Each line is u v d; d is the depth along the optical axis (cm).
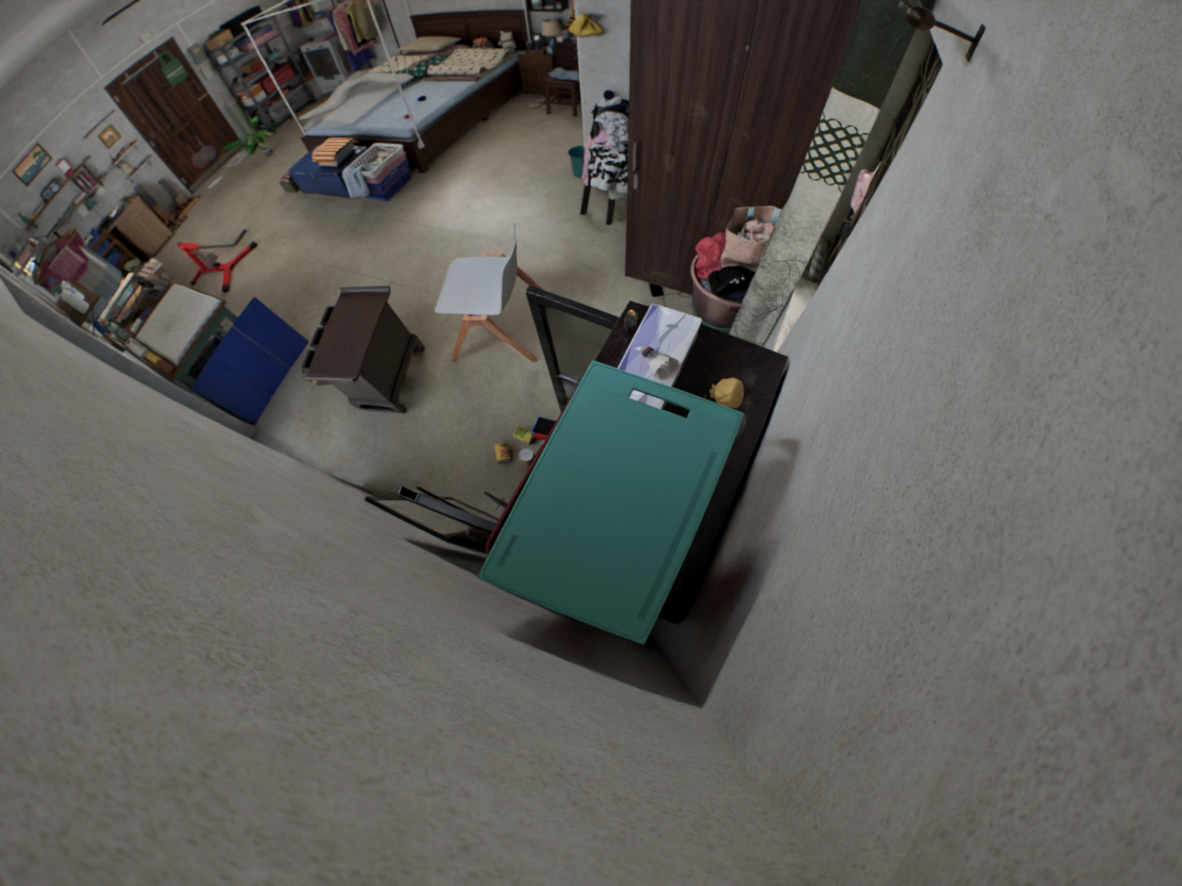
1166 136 7.1
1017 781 9.3
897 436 36.8
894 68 70.5
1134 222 11.2
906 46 62.7
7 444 14.9
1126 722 6.5
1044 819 6.9
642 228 239.9
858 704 23.2
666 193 207.9
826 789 20.2
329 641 25.7
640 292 291.8
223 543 31.4
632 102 159.3
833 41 99.2
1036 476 17.3
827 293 98.0
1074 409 15.6
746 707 39.4
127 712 8.3
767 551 61.8
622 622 53.8
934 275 38.7
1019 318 22.3
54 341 56.9
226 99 329.1
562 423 61.9
